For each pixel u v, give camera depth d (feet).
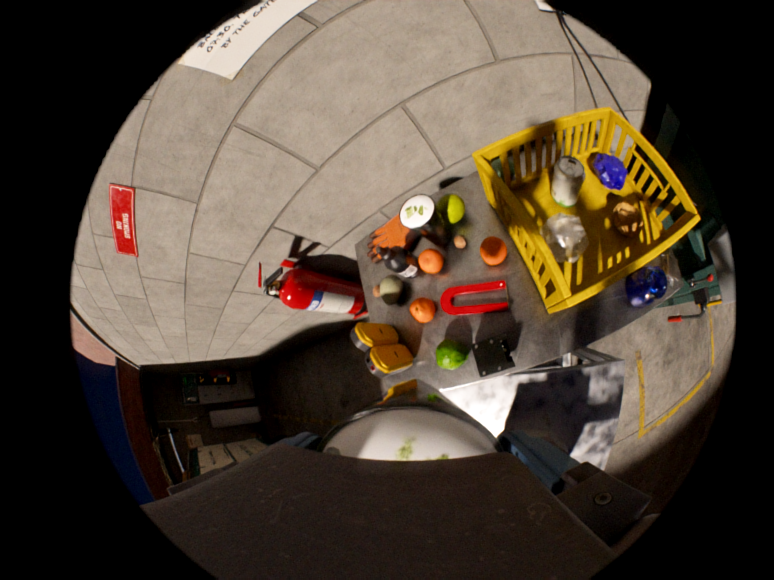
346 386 5.793
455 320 1.456
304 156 1.015
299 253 2.032
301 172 1.129
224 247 1.435
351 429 0.199
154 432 2.826
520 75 0.562
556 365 2.521
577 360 2.836
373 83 0.658
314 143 0.950
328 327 5.460
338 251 2.250
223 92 0.310
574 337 0.997
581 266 0.970
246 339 4.378
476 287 1.352
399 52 0.474
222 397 7.887
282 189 1.196
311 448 0.208
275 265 2.066
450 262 1.520
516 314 1.230
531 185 1.164
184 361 4.634
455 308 1.418
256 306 2.860
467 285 1.387
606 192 0.821
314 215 1.591
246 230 1.398
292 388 7.567
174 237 0.946
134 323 1.342
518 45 0.315
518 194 1.221
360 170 1.294
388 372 1.255
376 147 1.130
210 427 7.058
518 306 1.227
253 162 0.871
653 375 1.663
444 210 1.332
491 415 1.514
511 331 1.236
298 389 7.288
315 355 6.741
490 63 0.520
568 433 1.106
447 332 1.479
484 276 1.372
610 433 0.858
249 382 9.869
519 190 1.217
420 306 1.433
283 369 8.083
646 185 0.920
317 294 2.139
